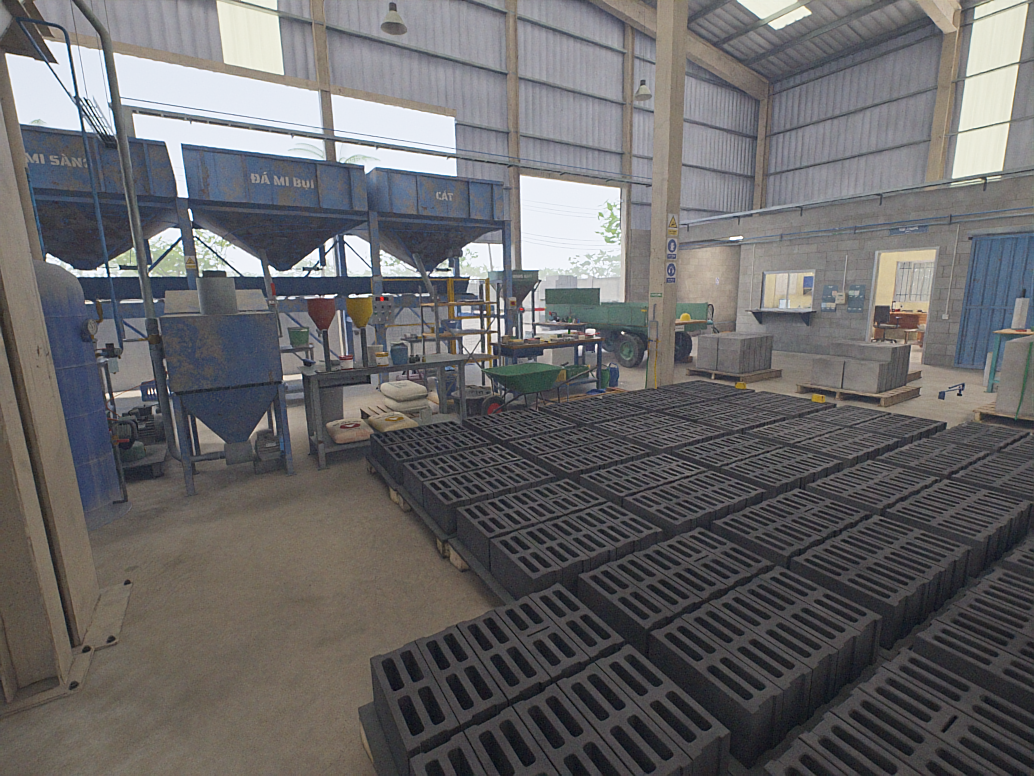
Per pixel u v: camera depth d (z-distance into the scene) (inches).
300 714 68.91
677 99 229.37
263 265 267.94
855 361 247.57
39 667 74.90
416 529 122.24
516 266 453.87
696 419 172.52
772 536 91.06
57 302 117.91
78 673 76.61
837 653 61.98
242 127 317.31
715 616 69.63
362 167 272.78
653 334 252.46
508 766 48.52
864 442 143.12
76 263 240.01
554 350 336.77
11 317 72.71
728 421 168.45
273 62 331.66
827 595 73.43
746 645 63.10
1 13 130.33
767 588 75.46
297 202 259.22
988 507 100.28
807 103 572.04
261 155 245.81
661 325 247.26
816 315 413.70
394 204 287.07
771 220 436.52
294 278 286.31
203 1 306.29
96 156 212.70
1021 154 429.84
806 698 59.32
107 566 108.20
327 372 162.39
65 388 120.09
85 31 280.12
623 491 112.17
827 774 46.82
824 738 50.24
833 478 116.96
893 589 74.45
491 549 91.45
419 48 377.11
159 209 233.04
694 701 54.72
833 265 397.96
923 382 290.11
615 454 138.99
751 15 488.07
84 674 76.38
